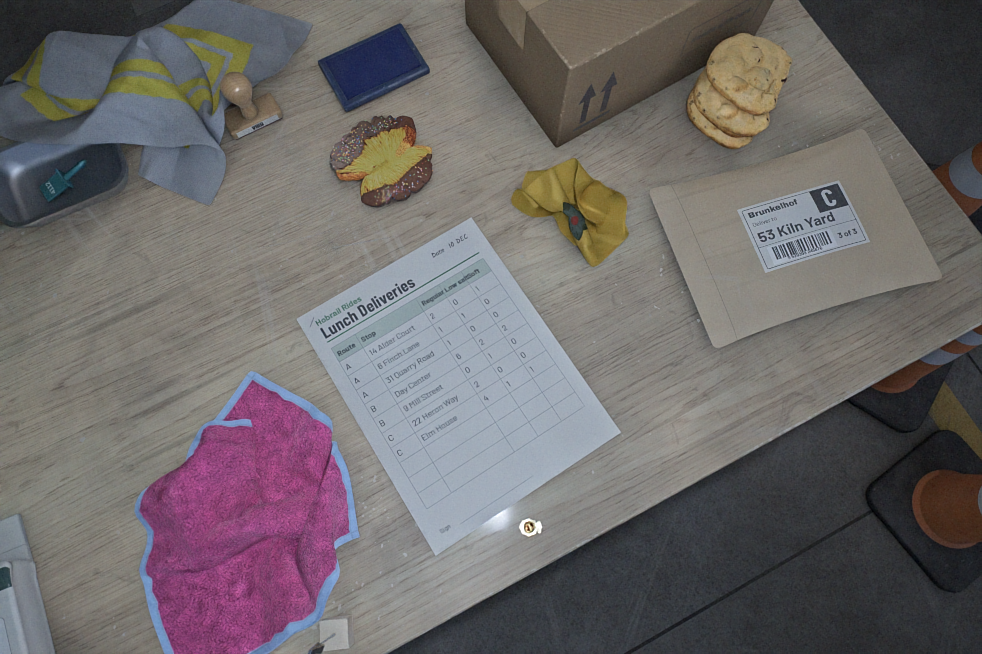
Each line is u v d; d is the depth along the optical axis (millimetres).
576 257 736
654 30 663
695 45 740
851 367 703
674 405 691
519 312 717
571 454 676
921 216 751
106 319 715
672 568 1480
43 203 750
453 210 751
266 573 630
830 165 748
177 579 638
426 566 647
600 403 689
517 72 755
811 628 1447
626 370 701
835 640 1440
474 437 680
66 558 648
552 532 656
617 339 711
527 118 784
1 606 596
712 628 1446
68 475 670
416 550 651
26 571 628
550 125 750
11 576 607
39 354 704
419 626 632
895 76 1833
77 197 752
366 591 641
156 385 695
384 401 690
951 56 1851
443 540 652
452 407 689
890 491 1506
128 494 665
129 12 1883
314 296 723
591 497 665
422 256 735
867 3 1900
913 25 1879
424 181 752
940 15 1889
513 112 787
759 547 1492
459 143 775
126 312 717
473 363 701
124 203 752
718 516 1511
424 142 775
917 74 1835
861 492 1526
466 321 714
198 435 666
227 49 802
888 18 1886
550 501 664
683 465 674
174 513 619
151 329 712
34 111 779
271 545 642
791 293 704
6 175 750
